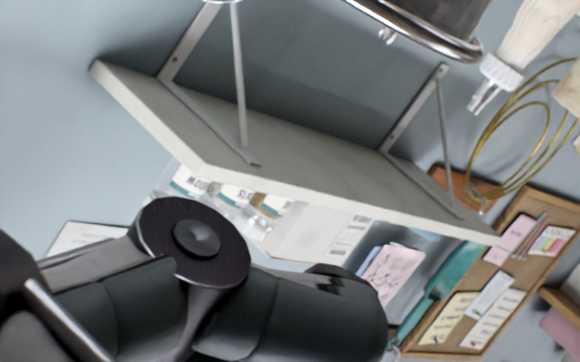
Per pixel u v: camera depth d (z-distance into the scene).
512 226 2.487
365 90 1.826
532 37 1.174
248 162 1.401
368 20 1.716
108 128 1.492
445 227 1.798
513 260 2.627
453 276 2.394
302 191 1.465
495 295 2.672
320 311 0.144
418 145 2.043
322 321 0.144
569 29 2.143
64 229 1.555
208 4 1.463
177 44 1.479
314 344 0.144
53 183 1.489
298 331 0.143
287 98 1.705
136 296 0.130
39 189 1.478
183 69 1.516
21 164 1.430
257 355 0.144
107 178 1.552
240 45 1.561
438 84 1.928
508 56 1.187
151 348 0.133
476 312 2.665
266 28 1.575
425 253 2.331
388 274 2.199
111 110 1.475
